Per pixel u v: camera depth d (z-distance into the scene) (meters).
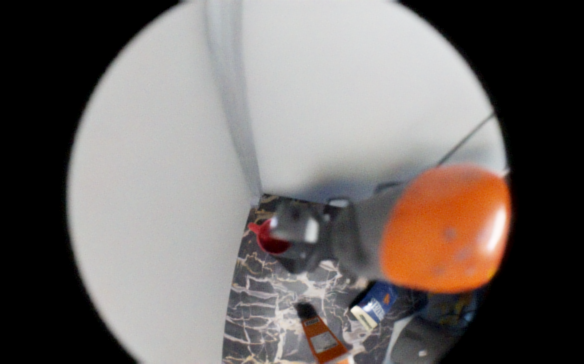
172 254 0.088
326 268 0.308
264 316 0.231
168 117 0.060
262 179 0.333
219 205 0.188
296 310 0.246
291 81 0.115
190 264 0.117
